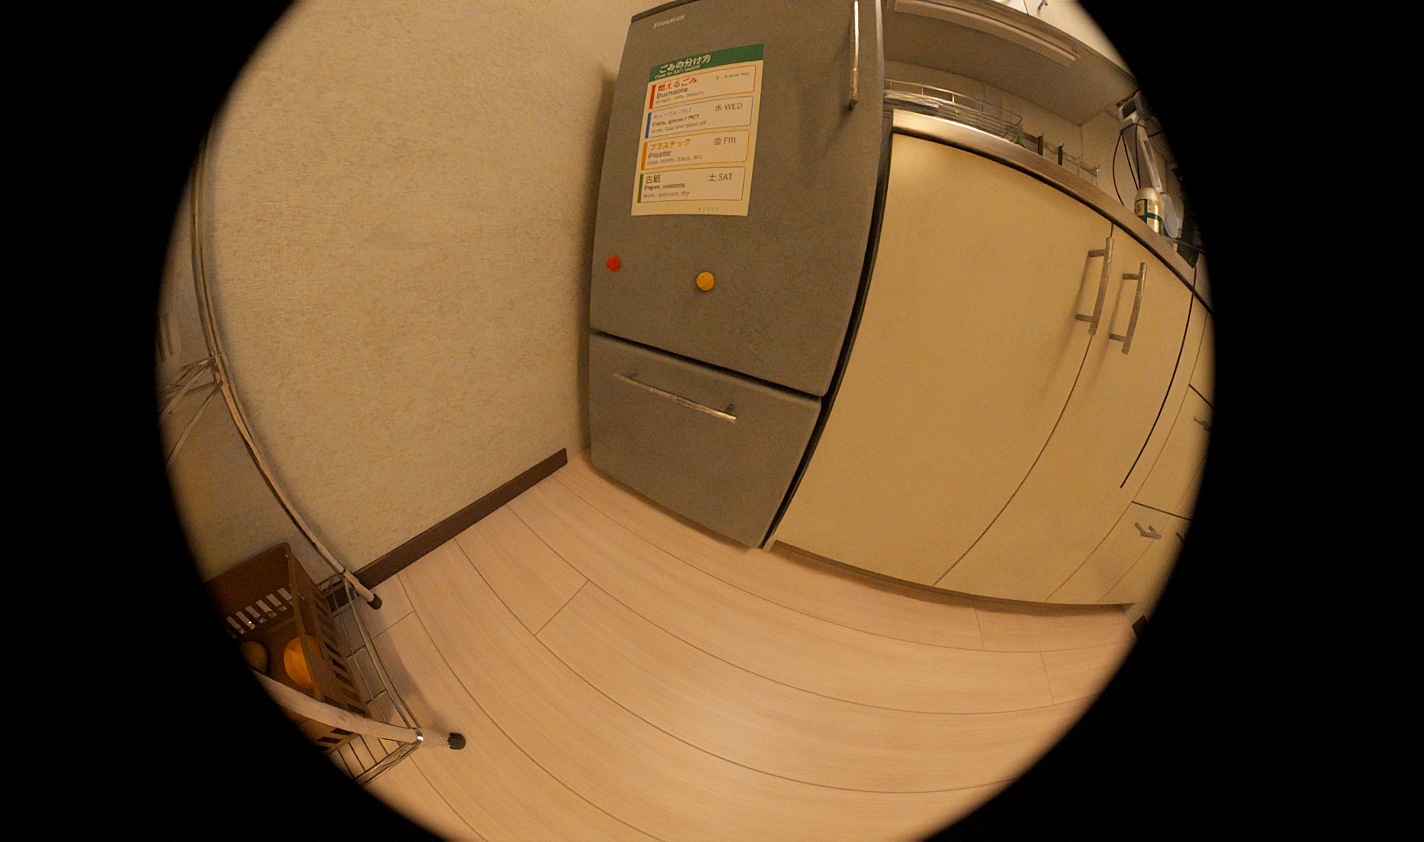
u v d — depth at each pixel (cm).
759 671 28.2
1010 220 18.3
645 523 57.0
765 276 35.3
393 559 27.1
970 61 28.2
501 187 35.4
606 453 62.2
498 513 49.7
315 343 16.7
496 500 49.9
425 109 19.1
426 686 13.8
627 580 42.9
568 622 32.7
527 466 58.3
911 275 27.6
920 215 24.8
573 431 71.5
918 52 36.7
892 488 34.9
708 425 46.1
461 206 30.8
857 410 35.4
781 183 30.6
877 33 16.6
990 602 29.1
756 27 23.2
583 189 50.9
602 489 64.7
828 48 20.7
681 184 36.7
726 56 26.8
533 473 59.5
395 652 15.5
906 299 28.7
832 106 24.0
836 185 27.5
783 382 38.1
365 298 22.1
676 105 32.8
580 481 65.7
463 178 29.1
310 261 13.9
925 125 19.8
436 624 23.4
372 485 25.5
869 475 36.5
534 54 27.2
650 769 13.2
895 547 36.2
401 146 19.0
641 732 18.3
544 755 12.1
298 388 14.9
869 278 31.6
